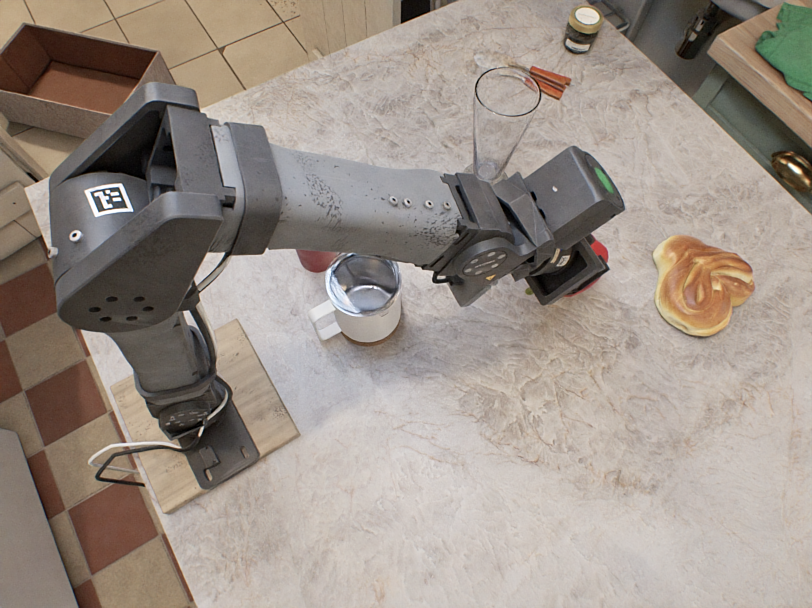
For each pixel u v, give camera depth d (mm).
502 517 608
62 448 1460
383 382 666
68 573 1340
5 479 1274
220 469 594
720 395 668
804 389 674
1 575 1089
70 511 1397
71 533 1376
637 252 746
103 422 1490
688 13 1526
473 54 887
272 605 568
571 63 885
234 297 706
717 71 952
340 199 301
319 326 693
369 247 342
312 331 690
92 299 264
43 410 1499
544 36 908
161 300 287
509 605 573
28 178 1522
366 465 627
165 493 592
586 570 588
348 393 660
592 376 675
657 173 800
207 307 700
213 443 605
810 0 921
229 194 251
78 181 275
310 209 289
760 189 794
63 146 1858
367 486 618
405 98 846
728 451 641
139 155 294
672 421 654
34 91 1949
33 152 1846
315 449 633
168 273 265
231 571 580
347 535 597
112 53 1877
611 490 621
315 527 599
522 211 403
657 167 805
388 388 663
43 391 1520
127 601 1319
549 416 654
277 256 731
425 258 376
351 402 655
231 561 584
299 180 289
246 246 286
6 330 1589
